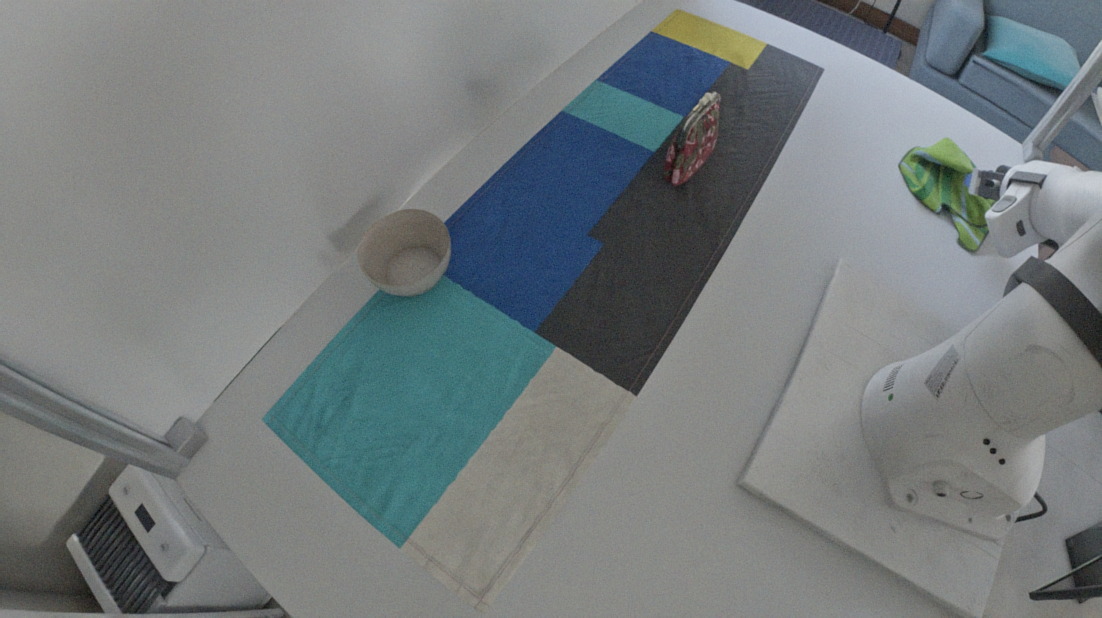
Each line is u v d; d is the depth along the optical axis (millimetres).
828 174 620
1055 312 234
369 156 511
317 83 403
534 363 495
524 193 605
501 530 416
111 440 349
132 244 321
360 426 465
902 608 358
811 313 515
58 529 697
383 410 473
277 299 497
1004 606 908
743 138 652
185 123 315
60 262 272
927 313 491
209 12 284
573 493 432
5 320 246
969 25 1337
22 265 245
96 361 330
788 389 455
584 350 501
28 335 266
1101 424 1119
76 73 225
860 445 423
